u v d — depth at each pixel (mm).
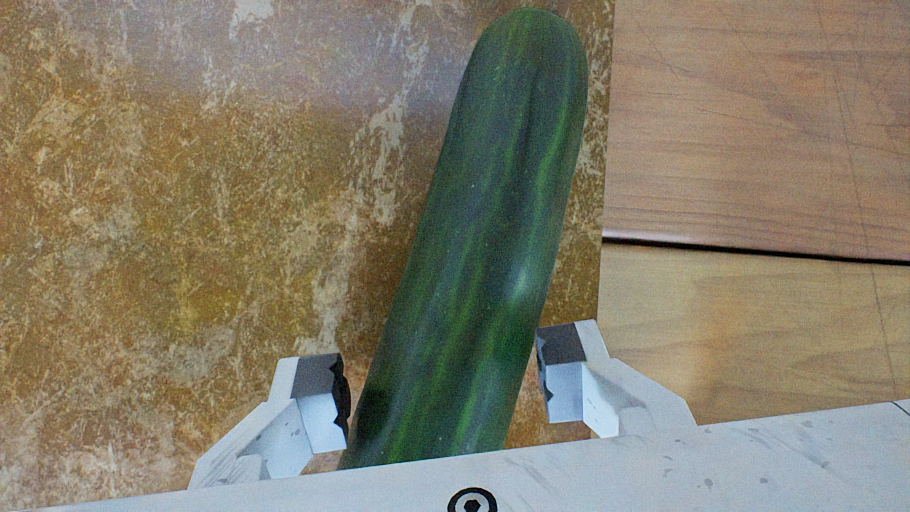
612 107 202
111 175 197
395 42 202
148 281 194
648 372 196
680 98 203
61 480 189
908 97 205
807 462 113
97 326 193
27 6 200
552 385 158
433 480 119
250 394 192
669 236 200
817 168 202
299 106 200
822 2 207
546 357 157
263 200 197
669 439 121
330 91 200
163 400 191
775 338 197
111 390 191
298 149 198
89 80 199
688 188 201
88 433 190
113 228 195
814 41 205
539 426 193
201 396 192
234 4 202
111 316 193
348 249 196
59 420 190
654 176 201
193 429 191
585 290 197
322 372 161
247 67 200
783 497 108
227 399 192
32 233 195
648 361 196
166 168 197
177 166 197
